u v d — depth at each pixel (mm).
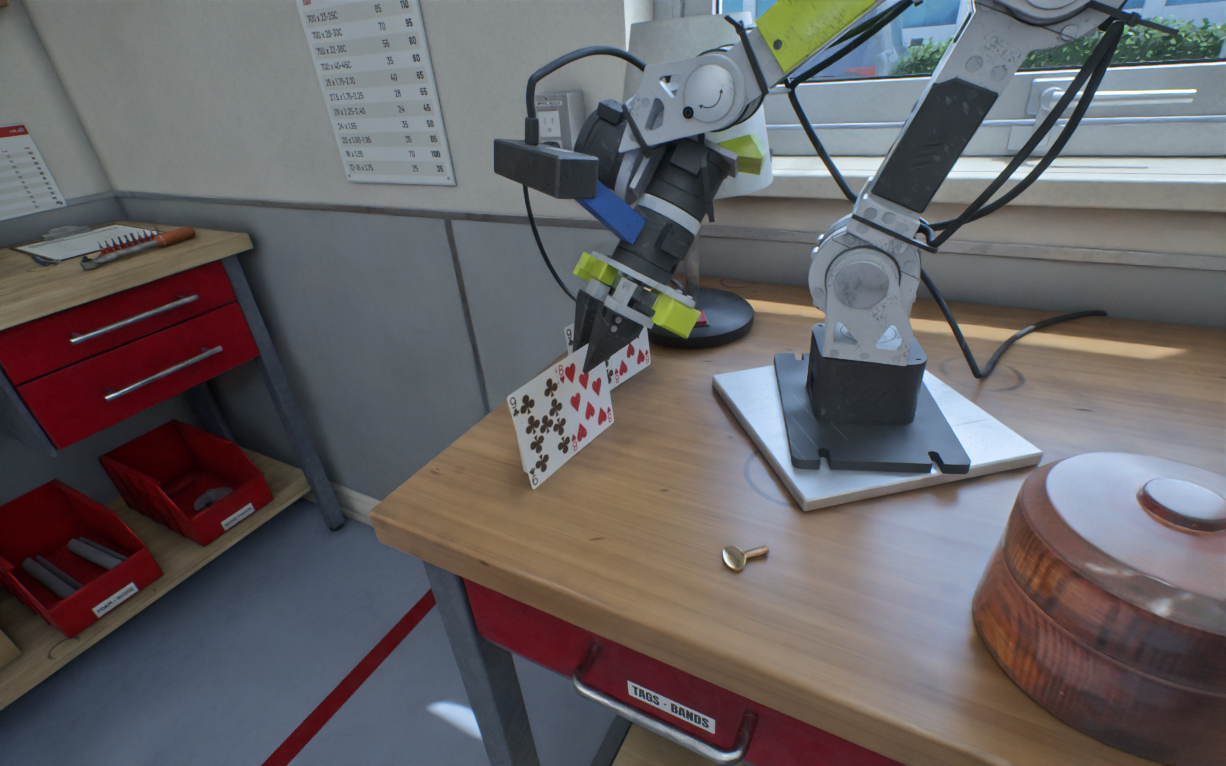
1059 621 281
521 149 414
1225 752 263
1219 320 622
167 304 1232
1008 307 704
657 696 438
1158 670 255
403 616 1493
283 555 1717
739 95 403
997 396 544
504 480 496
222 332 1378
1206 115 628
